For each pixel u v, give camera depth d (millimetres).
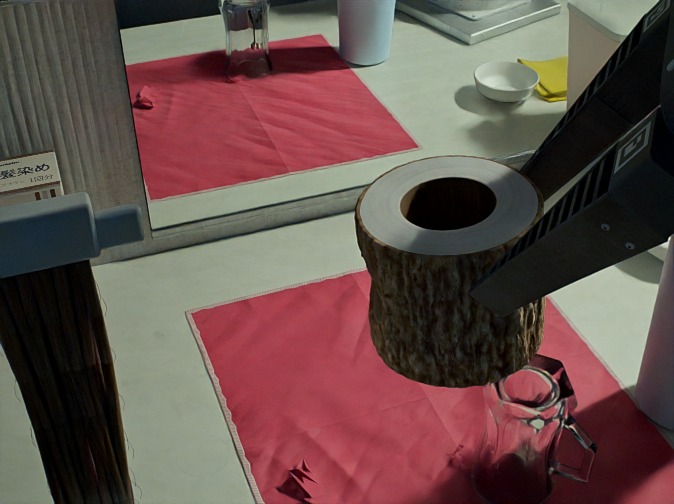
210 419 715
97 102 775
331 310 818
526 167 486
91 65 753
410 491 657
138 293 839
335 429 704
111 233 285
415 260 430
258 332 794
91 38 739
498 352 463
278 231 916
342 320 807
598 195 341
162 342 786
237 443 693
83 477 340
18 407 725
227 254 886
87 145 795
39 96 753
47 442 326
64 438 328
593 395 732
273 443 693
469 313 442
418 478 666
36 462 680
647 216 327
